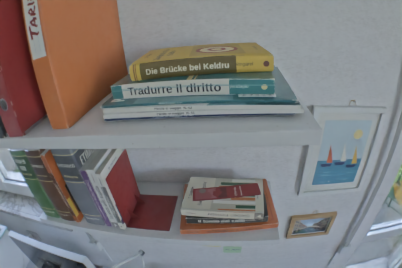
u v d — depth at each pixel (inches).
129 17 18.93
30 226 41.63
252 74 12.53
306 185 26.86
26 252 33.98
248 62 12.51
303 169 25.52
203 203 21.59
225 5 17.93
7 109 11.50
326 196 27.97
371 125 21.87
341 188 27.11
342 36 17.94
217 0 17.75
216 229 20.88
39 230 41.59
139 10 18.56
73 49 12.60
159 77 13.11
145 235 21.32
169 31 19.49
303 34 18.46
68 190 21.28
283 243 33.79
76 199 20.69
